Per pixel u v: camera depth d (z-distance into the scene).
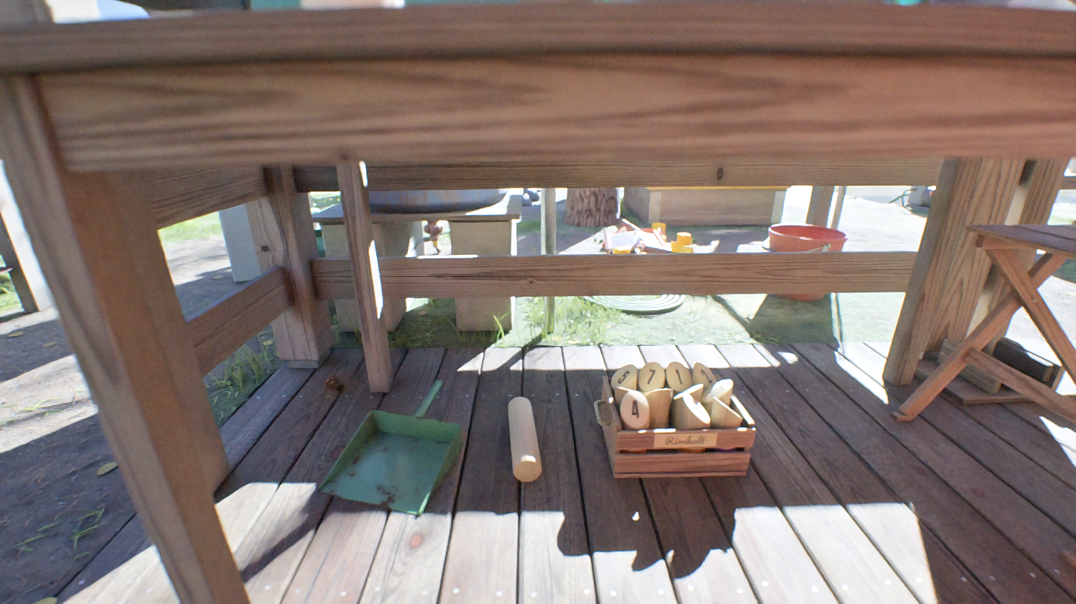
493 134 0.364
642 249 2.373
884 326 1.613
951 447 1.007
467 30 0.304
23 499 0.896
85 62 0.313
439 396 1.241
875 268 1.310
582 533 0.822
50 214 0.379
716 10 0.299
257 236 1.230
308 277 1.301
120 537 0.812
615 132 0.364
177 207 0.873
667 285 1.330
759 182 1.225
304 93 0.354
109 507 0.880
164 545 0.515
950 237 1.101
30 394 1.262
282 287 1.255
